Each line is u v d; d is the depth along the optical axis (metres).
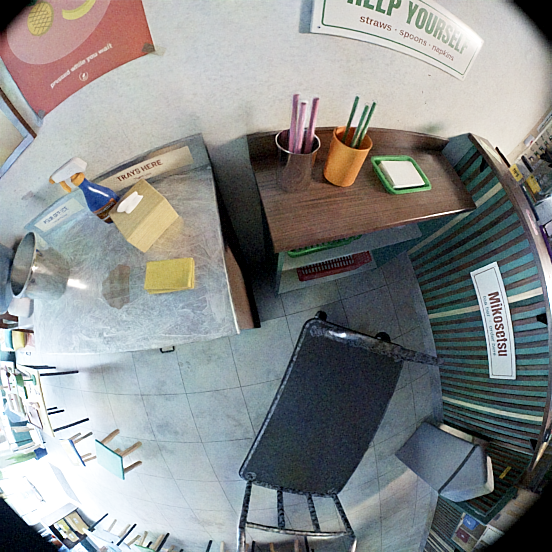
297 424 0.832
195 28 0.166
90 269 0.396
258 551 0.507
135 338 0.349
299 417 0.846
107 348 0.338
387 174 0.464
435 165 0.529
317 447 0.780
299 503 0.802
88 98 0.194
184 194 0.457
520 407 0.272
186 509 0.723
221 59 0.244
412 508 0.604
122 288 0.383
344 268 1.130
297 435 0.810
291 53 0.255
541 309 0.296
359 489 0.821
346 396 0.876
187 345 1.230
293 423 0.835
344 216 0.447
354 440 0.783
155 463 0.891
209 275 0.394
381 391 0.873
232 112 0.374
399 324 1.264
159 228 0.404
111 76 0.183
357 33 0.197
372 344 0.591
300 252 0.689
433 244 1.015
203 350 1.222
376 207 0.458
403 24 0.148
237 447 1.000
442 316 0.997
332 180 0.466
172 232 0.424
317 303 1.323
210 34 0.187
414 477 0.786
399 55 0.237
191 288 0.384
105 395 1.054
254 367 1.193
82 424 0.910
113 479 0.731
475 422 0.558
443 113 0.393
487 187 0.532
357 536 0.542
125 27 0.106
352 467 0.715
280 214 0.448
